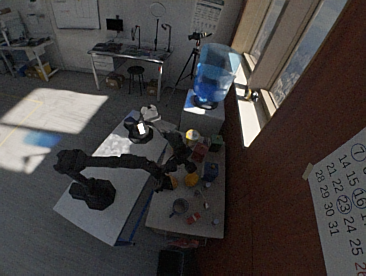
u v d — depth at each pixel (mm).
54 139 1622
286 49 879
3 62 2007
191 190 827
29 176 1240
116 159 543
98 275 924
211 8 1734
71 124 1837
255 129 870
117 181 888
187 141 974
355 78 229
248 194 631
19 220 946
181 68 2569
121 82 2544
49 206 1143
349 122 241
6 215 914
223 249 697
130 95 2492
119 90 2527
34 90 2093
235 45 1801
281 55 921
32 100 1933
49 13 1713
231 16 1786
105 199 777
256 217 516
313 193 297
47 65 2208
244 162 760
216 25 1921
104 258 1030
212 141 956
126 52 1972
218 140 973
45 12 1685
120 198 827
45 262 833
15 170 1213
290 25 750
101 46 1906
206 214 754
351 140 230
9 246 771
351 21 224
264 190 520
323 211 252
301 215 317
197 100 1105
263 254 401
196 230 691
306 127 378
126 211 788
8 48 1639
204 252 974
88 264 956
